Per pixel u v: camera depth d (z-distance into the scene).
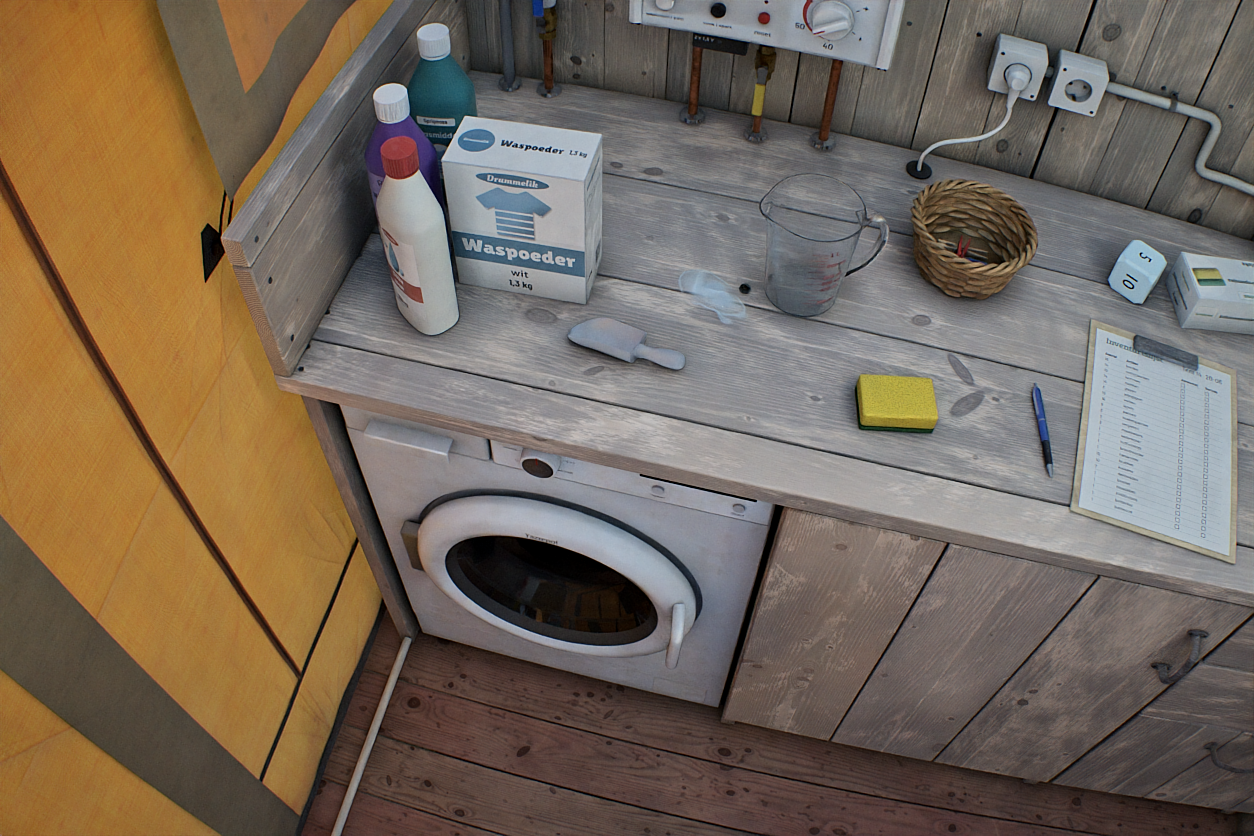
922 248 1.304
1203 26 1.197
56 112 0.788
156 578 1.138
